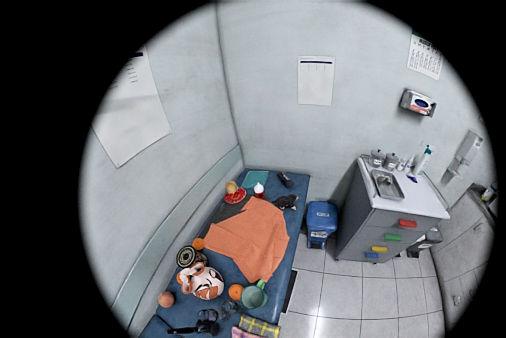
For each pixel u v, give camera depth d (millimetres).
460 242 663
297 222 739
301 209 808
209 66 496
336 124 759
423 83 387
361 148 824
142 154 338
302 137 885
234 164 1016
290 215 774
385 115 617
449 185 725
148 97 280
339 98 638
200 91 520
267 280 518
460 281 528
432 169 715
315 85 615
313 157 980
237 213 787
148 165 375
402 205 518
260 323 372
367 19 264
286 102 730
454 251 710
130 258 301
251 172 1091
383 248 795
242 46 490
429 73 329
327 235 1161
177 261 445
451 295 560
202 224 764
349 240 836
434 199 533
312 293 1001
